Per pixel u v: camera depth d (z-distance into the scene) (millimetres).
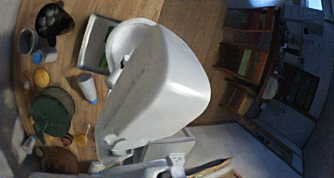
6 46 126
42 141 190
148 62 75
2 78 131
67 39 296
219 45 1600
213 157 1289
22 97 251
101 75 398
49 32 157
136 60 92
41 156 361
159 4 377
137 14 365
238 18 1558
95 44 347
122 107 98
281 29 1038
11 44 155
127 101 92
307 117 1798
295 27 1992
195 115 81
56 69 311
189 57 76
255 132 4781
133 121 59
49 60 256
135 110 56
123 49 194
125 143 99
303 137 1753
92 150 484
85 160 502
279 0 1996
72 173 338
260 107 3517
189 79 62
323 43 1141
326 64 1141
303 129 1845
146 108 54
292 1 1922
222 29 1515
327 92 1115
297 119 2176
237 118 2794
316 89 1484
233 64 1885
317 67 1545
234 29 1300
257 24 973
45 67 285
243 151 1506
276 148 4825
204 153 1340
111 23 342
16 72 208
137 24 161
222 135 1894
